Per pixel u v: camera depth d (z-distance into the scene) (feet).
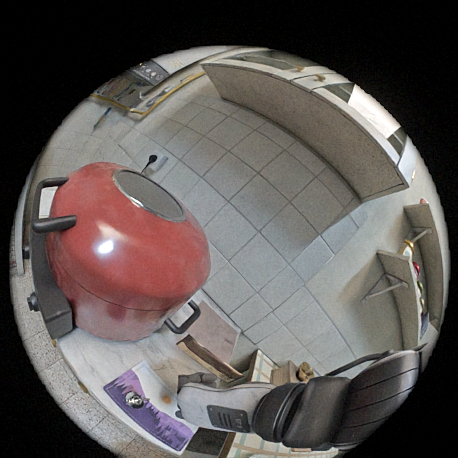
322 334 1.831
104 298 0.502
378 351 1.594
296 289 1.835
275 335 1.995
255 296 1.972
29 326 0.715
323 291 1.765
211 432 2.256
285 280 1.851
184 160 1.885
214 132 1.709
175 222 0.863
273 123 1.506
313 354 1.904
